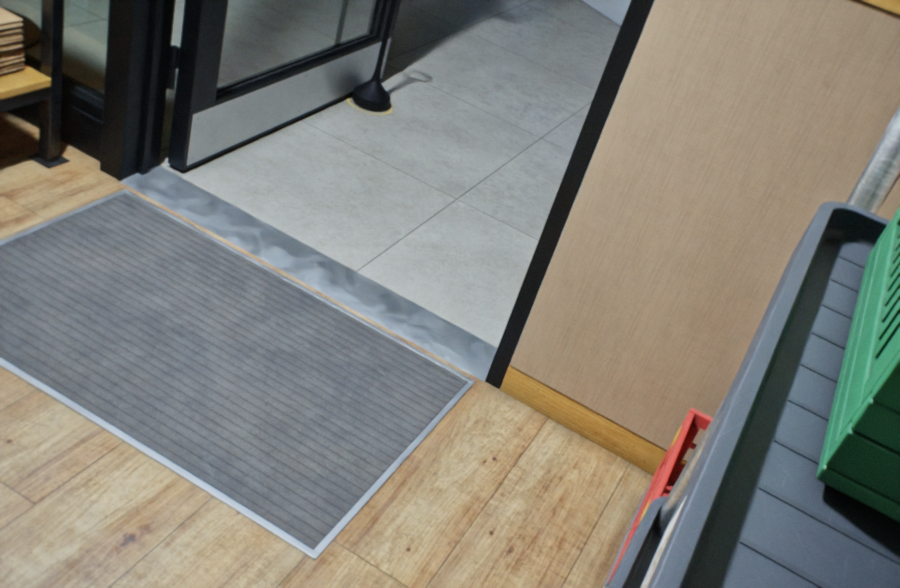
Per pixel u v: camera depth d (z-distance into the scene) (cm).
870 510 49.9
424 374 191.1
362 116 279.9
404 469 168.9
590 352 180.5
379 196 244.8
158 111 217.4
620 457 187.9
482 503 167.5
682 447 170.7
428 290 216.4
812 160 148.3
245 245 210.4
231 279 198.8
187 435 161.0
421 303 211.5
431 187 256.5
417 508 162.4
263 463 160.6
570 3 433.2
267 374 178.4
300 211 228.4
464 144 283.9
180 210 214.4
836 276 71.2
